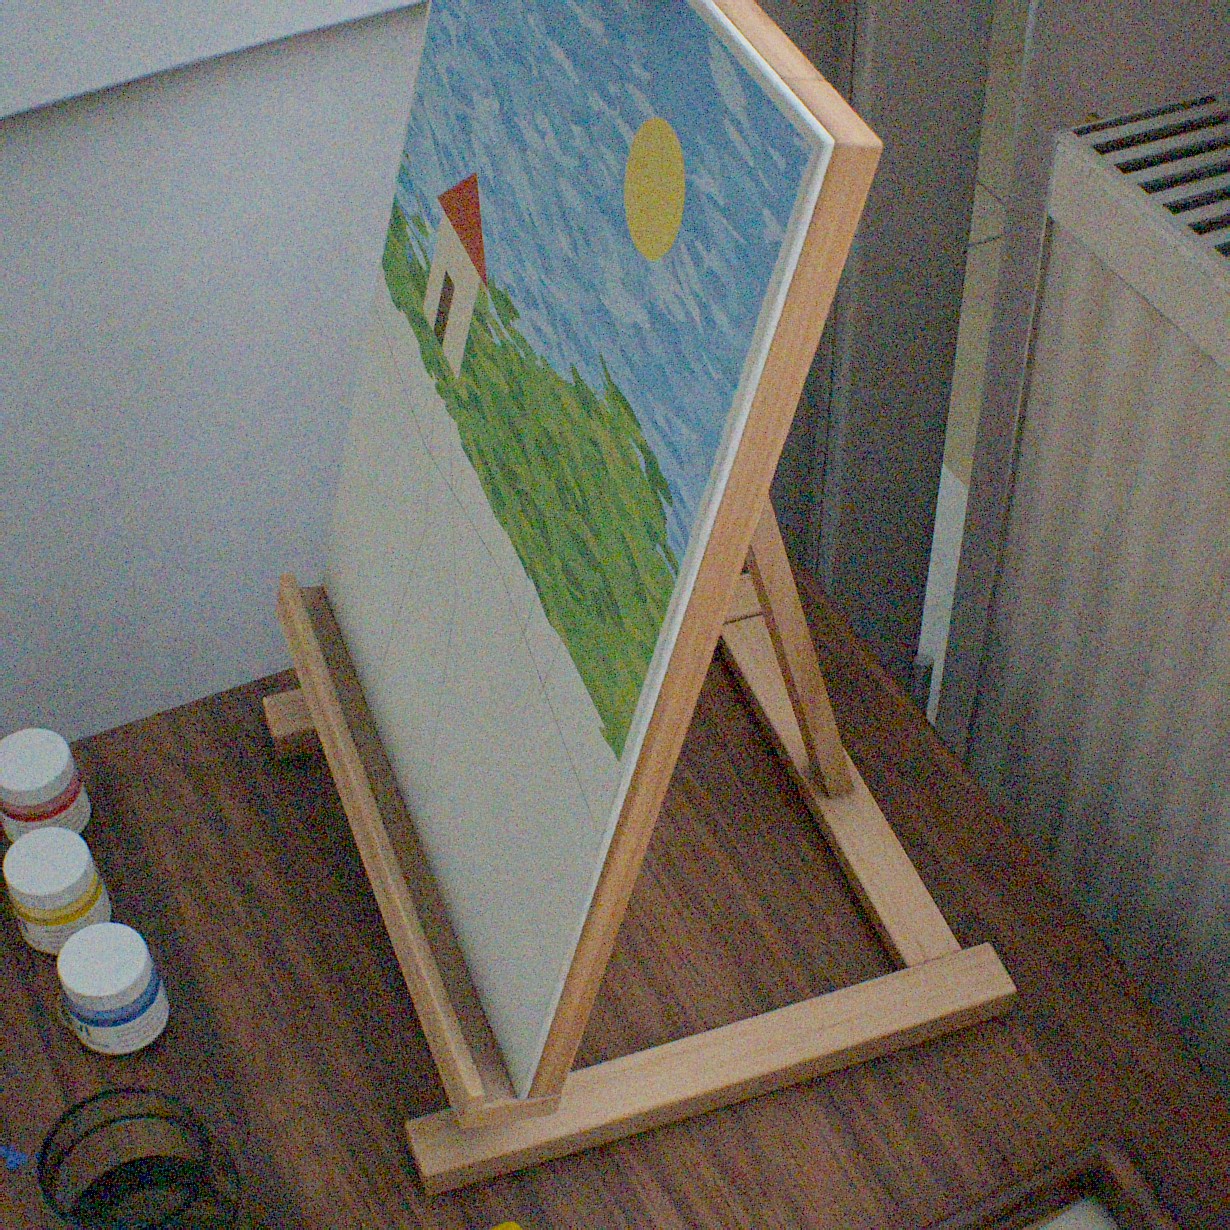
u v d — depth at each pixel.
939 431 1.300
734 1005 0.864
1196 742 0.892
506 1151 0.794
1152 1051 0.841
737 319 0.550
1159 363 0.827
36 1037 0.854
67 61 0.860
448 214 0.759
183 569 1.112
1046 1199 0.770
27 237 0.933
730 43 0.543
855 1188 0.799
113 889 0.912
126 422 1.030
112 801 0.950
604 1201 0.797
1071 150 0.836
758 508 0.581
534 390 0.690
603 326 0.633
